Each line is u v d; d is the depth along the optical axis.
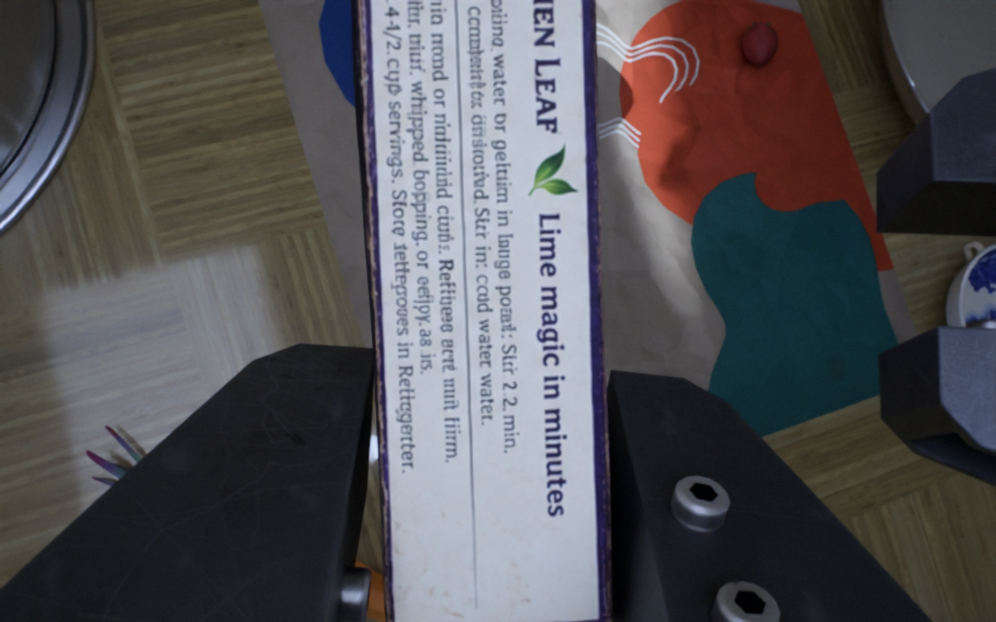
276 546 0.085
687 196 0.535
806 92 0.563
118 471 0.427
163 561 0.082
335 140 0.496
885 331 0.550
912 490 0.539
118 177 0.469
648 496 0.098
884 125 0.572
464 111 0.098
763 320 0.534
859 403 0.539
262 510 0.089
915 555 0.533
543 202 0.099
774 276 0.540
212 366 0.465
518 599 0.100
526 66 0.098
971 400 0.110
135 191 0.470
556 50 0.098
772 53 0.539
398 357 0.098
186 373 0.462
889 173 0.135
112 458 0.449
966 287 0.555
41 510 0.438
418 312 0.098
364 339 0.483
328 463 0.096
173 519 0.087
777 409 0.527
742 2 0.563
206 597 0.079
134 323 0.460
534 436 0.100
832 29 0.575
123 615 0.077
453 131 0.098
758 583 0.089
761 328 0.533
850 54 0.575
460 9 0.098
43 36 0.448
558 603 0.101
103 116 0.472
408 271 0.098
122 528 0.085
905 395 0.124
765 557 0.092
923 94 0.571
